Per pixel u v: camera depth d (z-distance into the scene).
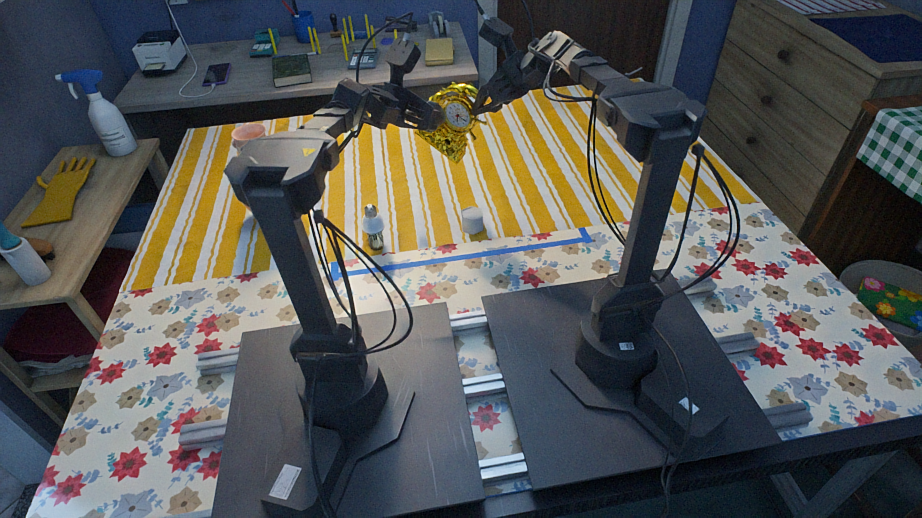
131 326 1.047
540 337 0.943
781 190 2.046
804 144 1.898
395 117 0.900
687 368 0.884
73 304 1.191
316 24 2.080
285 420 0.831
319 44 1.993
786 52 1.913
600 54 2.343
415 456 0.789
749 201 1.261
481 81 2.317
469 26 2.163
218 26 2.038
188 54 1.971
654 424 0.802
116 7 1.948
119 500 0.794
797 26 1.853
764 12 2.021
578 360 0.874
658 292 0.782
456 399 0.857
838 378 0.901
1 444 1.413
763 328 0.985
